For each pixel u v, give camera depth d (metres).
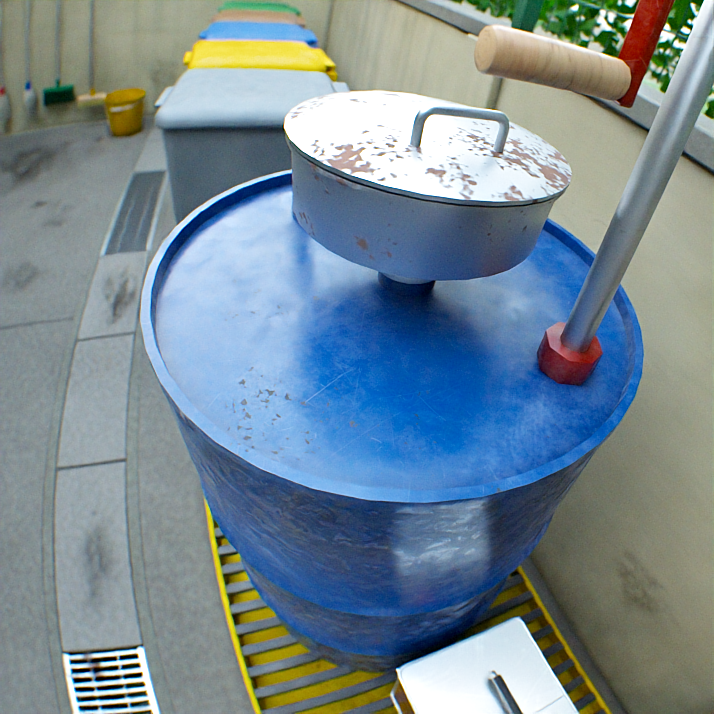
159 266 0.387
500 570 0.547
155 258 0.390
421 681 0.593
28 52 1.656
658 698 0.851
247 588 0.853
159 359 0.310
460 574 0.457
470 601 0.584
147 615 0.739
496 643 0.681
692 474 0.747
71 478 0.872
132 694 0.685
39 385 0.998
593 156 0.862
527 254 0.451
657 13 0.253
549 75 0.247
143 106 2.549
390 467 0.337
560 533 1.106
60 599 0.625
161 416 1.162
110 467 0.964
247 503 0.340
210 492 0.405
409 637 0.607
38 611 0.561
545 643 1.055
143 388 1.200
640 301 0.810
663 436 0.796
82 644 0.583
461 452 0.370
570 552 1.079
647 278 0.790
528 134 0.492
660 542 0.822
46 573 0.646
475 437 0.386
